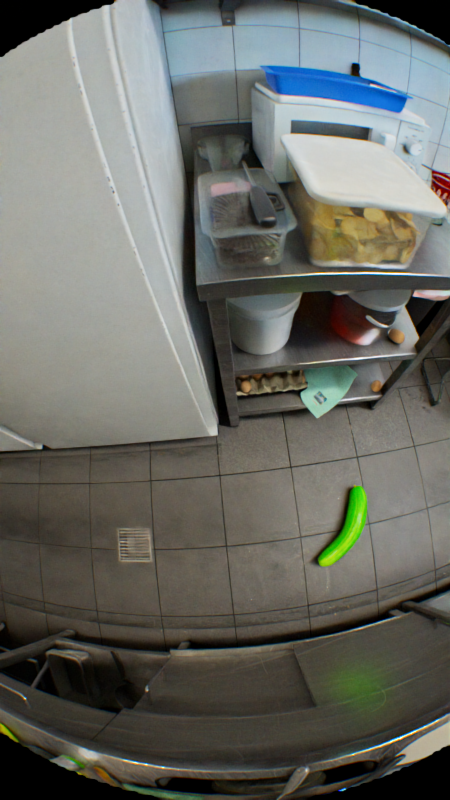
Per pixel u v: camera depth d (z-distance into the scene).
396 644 0.615
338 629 0.972
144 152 0.318
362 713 0.320
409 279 0.558
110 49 0.140
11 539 1.164
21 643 0.918
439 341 1.411
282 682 0.578
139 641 0.981
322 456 1.289
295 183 0.543
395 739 0.179
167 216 0.484
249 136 0.783
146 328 0.569
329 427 1.341
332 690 0.460
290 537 1.158
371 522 1.155
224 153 0.811
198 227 0.624
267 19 0.342
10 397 0.749
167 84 0.489
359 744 0.205
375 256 0.523
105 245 0.379
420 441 1.282
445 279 0.552
